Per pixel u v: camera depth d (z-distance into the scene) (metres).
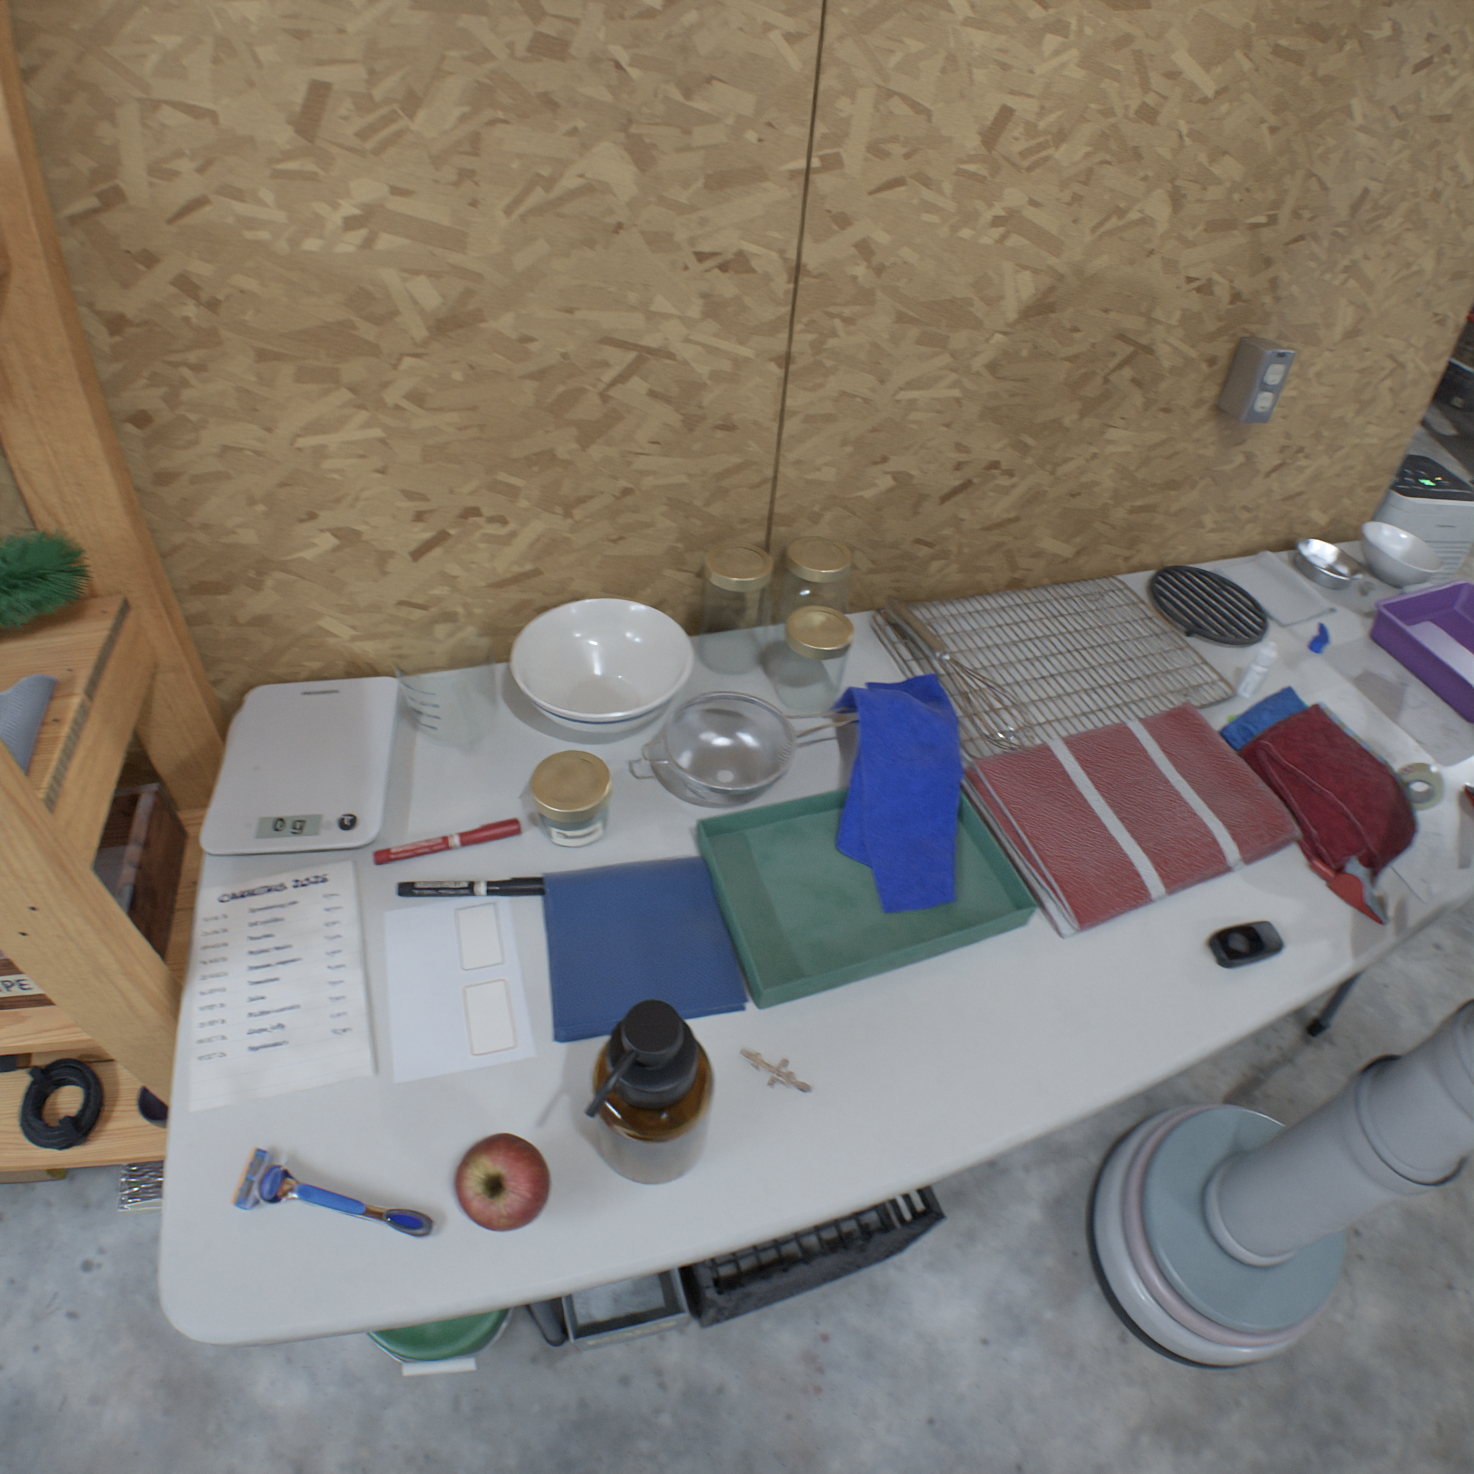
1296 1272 0.834
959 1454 0.790
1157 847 0.700
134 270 0.547
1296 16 0.666
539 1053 0.549
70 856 0.456
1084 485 1.001
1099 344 0.870
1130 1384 0.845
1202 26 0.657
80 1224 0.900
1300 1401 0.791
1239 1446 0.757
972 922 0.654
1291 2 0.655
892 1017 0.588
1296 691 0.924
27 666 0.569
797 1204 0.475
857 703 0.770
